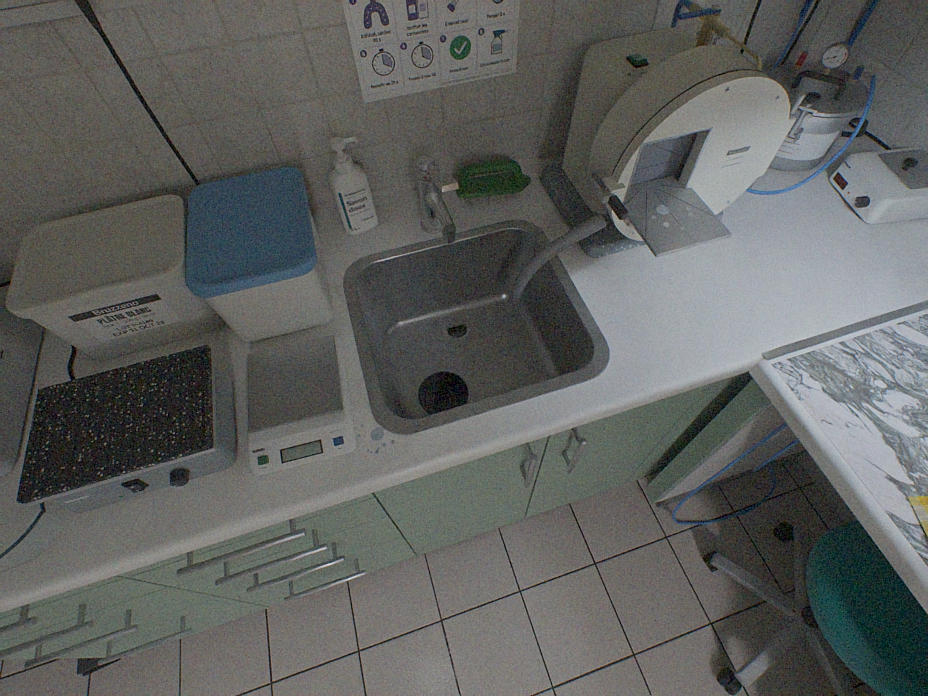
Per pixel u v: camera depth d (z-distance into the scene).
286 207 0.791
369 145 0.944
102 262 0.735
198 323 0.830
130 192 0.871
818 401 0.754
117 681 1.329
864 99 0.941
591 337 0.829
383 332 1.070
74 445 0.645
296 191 0.808
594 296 0.880
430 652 1.346
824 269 0.900
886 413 0.740
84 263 0.735
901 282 0.878
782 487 1.566
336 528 0.920
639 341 0.824
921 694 0.875
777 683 1.287
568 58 0.925
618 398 0.767
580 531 1.510
